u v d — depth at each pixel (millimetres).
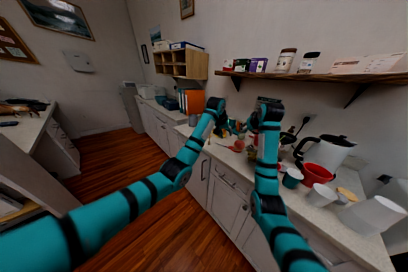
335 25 597
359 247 378
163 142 1841
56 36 1785
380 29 530
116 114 2605
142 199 252
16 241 153
